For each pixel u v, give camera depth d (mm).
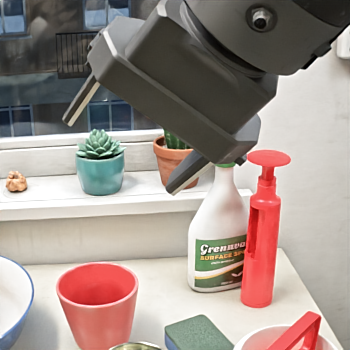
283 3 217
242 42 236
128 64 281
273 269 714
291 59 246
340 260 930
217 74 273
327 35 237
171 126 302
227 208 724
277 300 747
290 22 224
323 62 771
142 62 280
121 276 672
